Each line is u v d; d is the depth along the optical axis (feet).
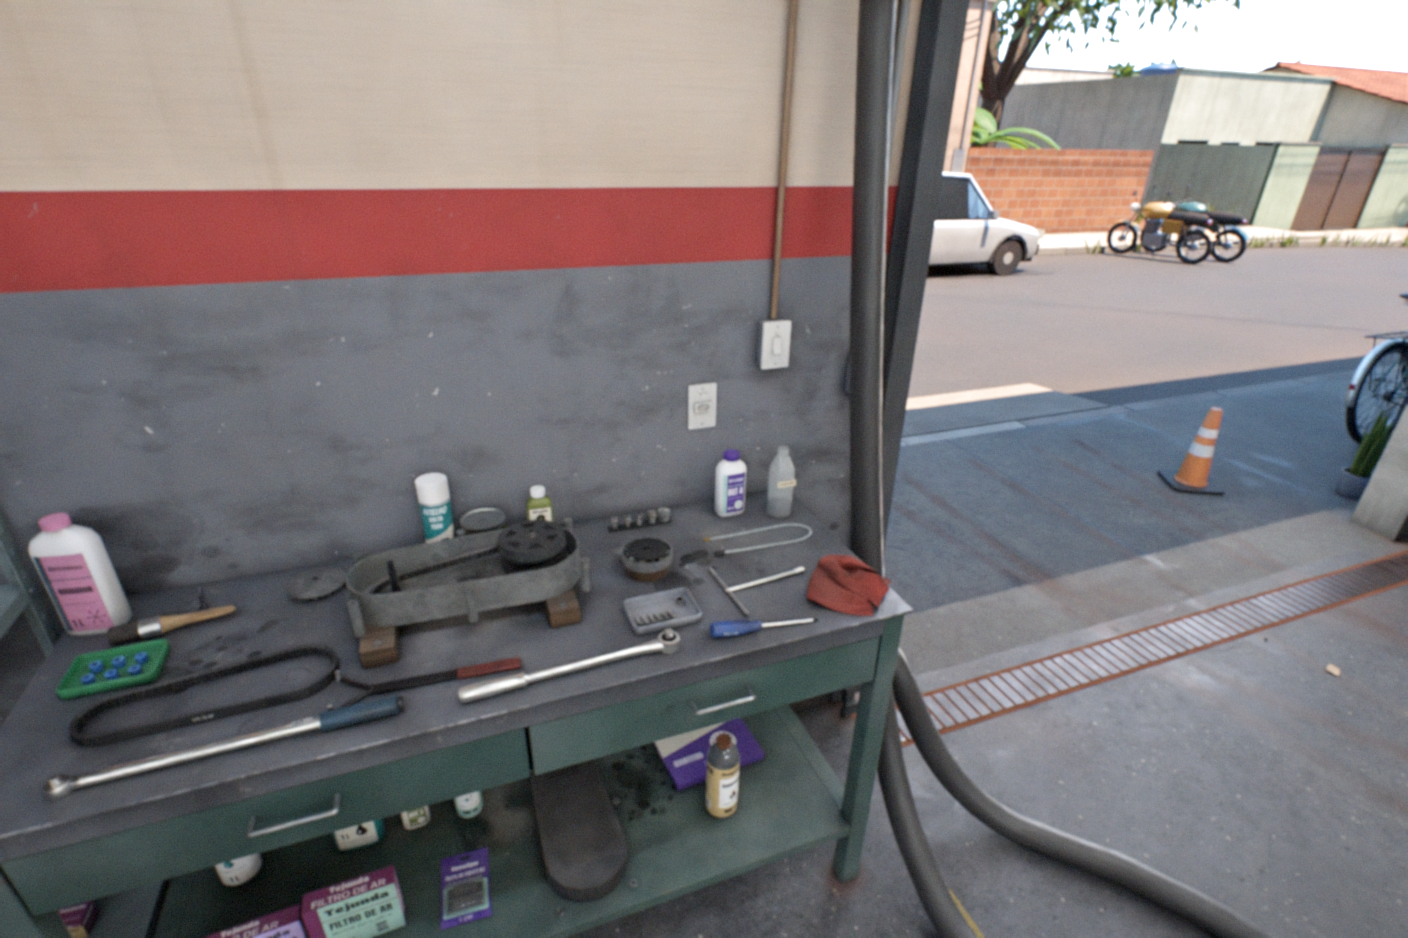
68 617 4.330
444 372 4.929
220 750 3.562
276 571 5.074
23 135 3.655
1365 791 7.034
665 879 5.308
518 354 5.064
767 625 4.576
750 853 5.513
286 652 4.220
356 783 3.795
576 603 4.587
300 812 3.743
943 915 5.550
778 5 4.714
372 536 5.239
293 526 4.998
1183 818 6.711
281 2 3.802
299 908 4.699
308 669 4.171
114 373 4.232
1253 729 7.749
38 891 3.389
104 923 5.318
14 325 3.966
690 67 4.677
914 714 6.256
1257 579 10.419
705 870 5.379
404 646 4.372
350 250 4.409
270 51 3.870
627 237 4.996
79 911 5.233
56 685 4.012
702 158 4.954
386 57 4.067
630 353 5.371
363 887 4.735
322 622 4.566
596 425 5.520
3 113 3.594
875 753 5.421
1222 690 8.292
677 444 5.858
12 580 4.490
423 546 4.758
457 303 4.769
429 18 4.063
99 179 3.836
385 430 4.950
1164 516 12.114
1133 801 6.873
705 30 4.616
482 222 4.615
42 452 4.268
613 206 4.872
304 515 4.994
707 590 4.970
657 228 5.046
